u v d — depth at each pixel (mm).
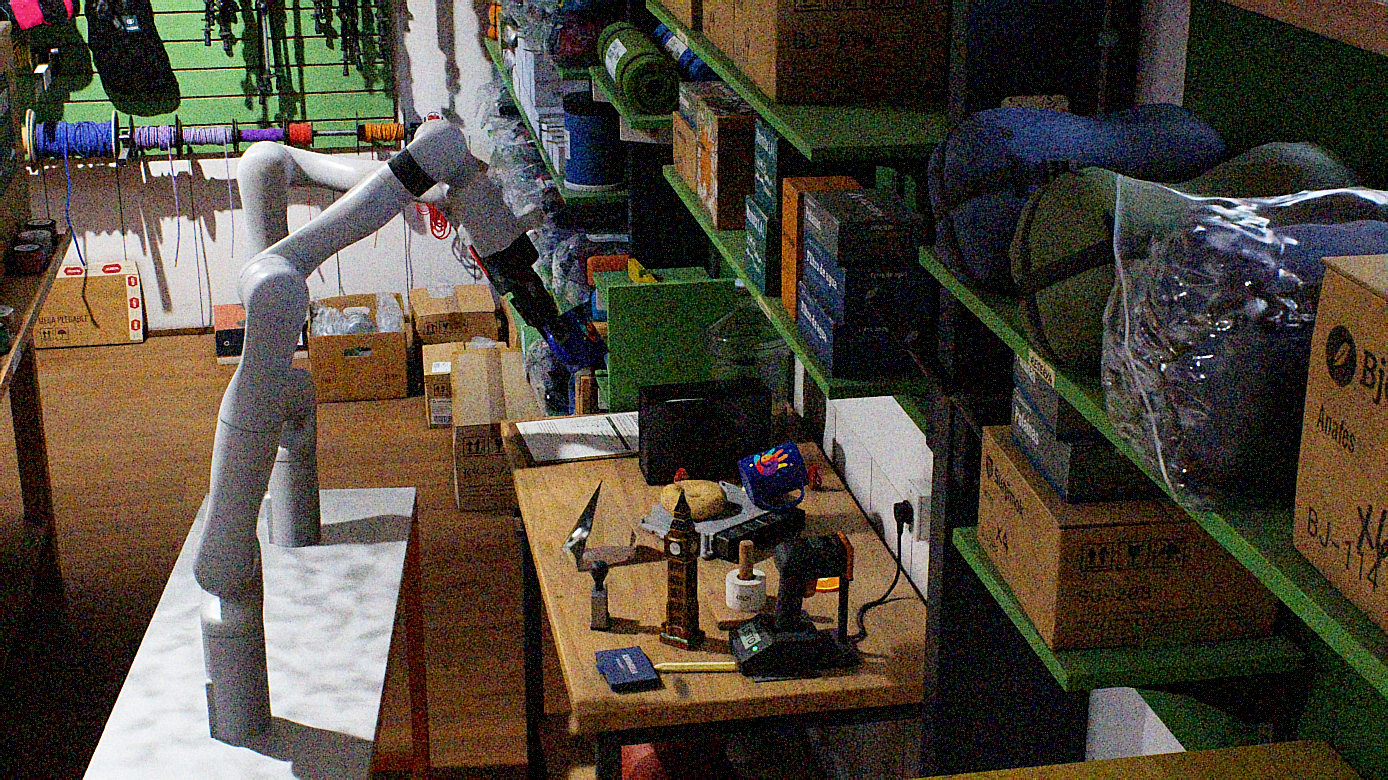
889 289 2523
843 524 3372
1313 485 1242
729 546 3256
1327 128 1750
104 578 5175
